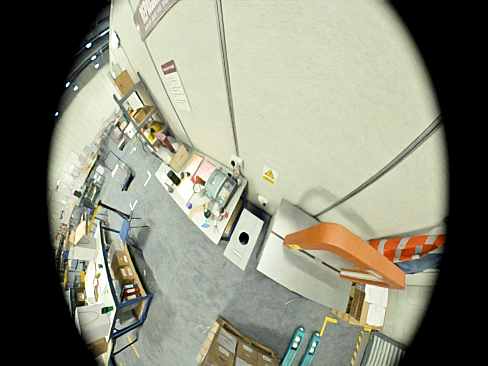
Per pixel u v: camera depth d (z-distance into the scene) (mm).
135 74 684
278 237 850
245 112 568
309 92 312
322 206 753
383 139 196
